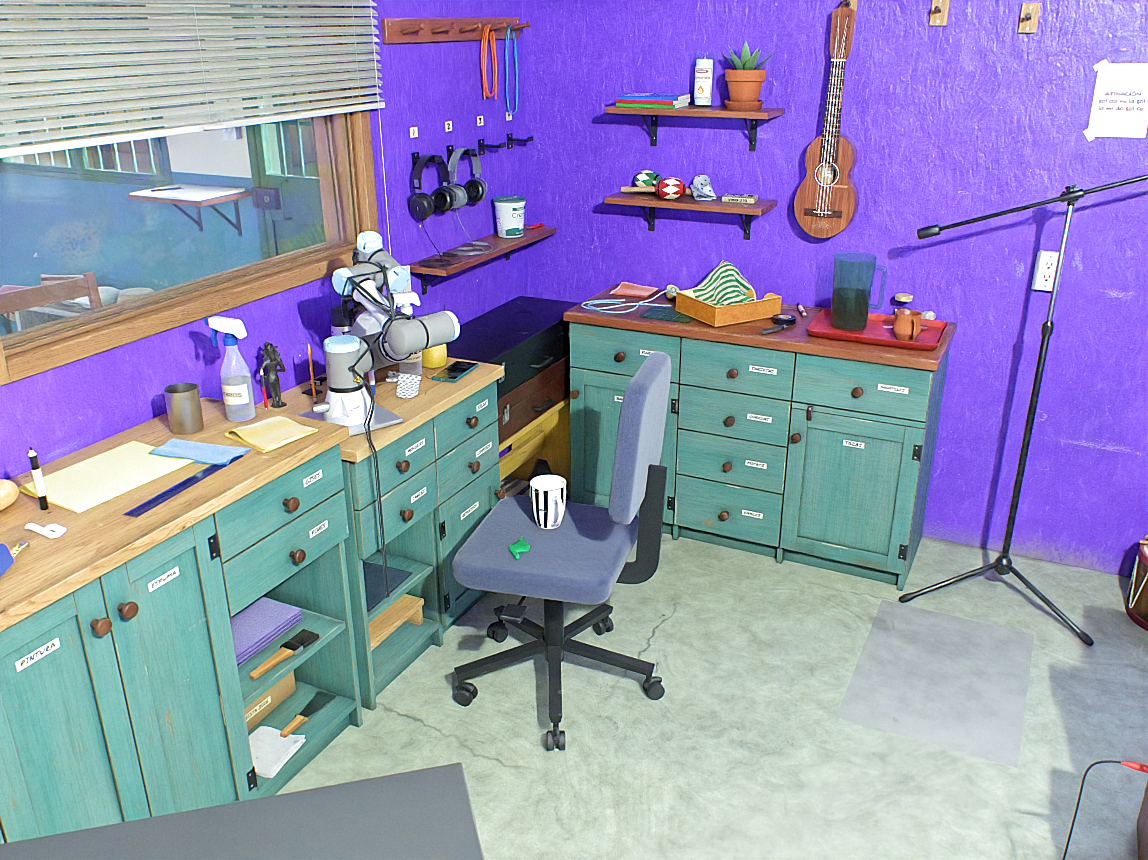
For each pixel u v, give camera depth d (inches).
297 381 111.97
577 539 103.68
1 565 66.79
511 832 90.88
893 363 117.09
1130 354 121.94
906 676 111.90
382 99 114.49
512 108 143.39
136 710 75.36
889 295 132.38
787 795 95.00
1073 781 96.52
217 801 85.77
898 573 126.98
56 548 70.62
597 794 95.25
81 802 72.54
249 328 103.87
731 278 133.07
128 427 92.14
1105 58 112.52
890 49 122.00
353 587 101.37
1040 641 118.03
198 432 90.21
